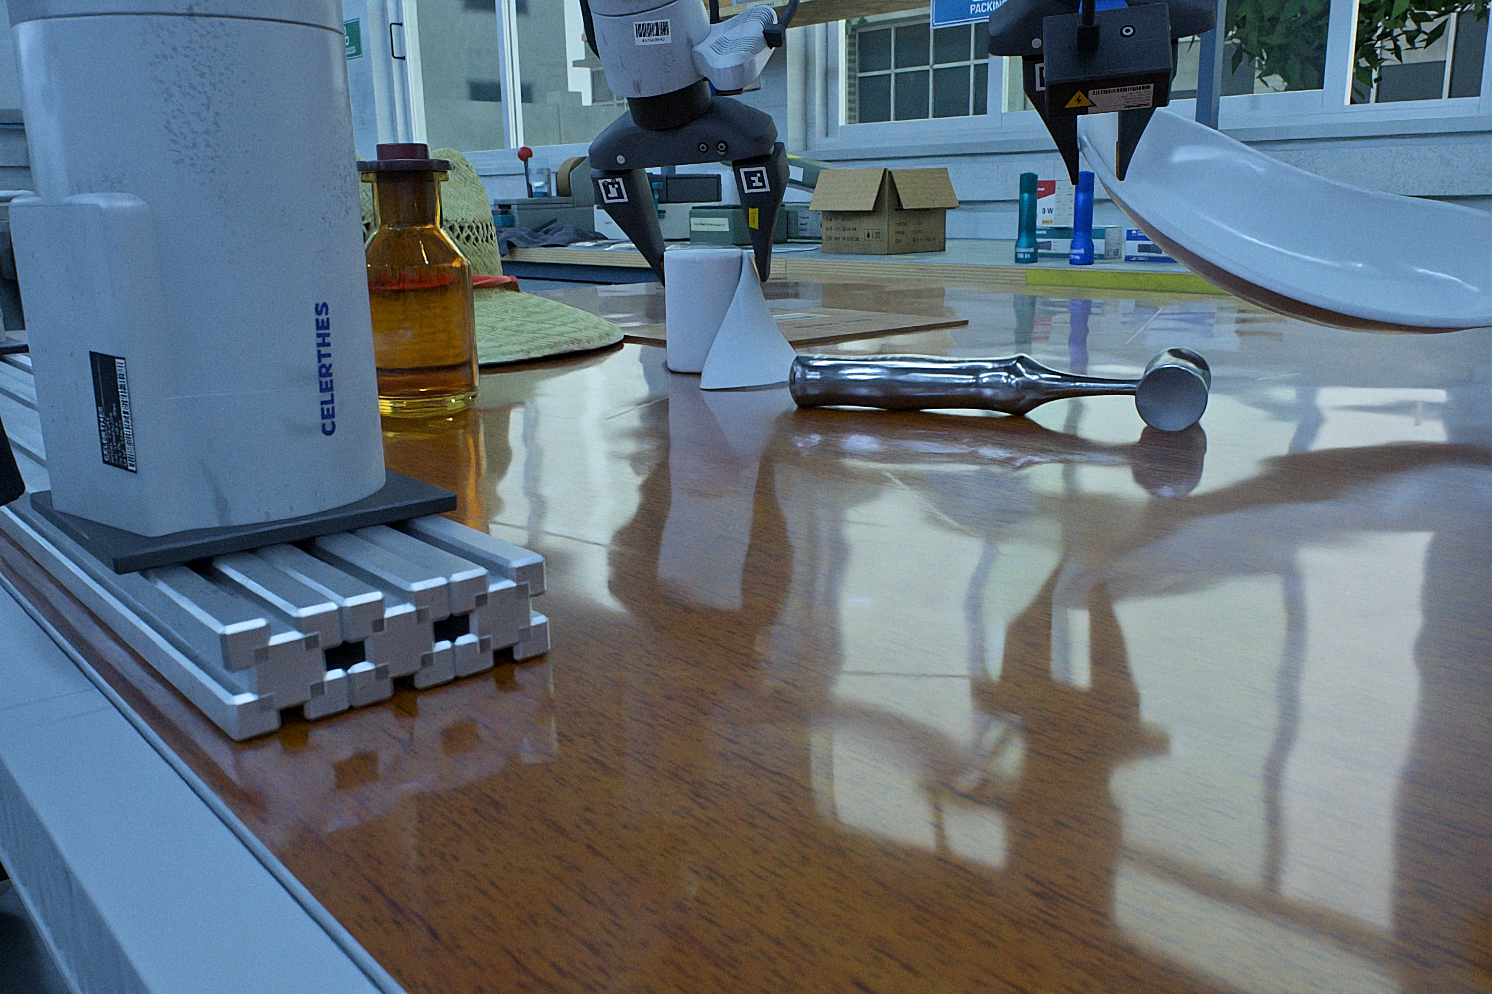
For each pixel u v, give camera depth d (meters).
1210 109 2.193
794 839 0.256
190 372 0.355
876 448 0.639
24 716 0.333
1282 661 0.345
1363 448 0.616
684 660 0.355
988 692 0.328
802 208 2.606
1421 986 0.205
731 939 0.222
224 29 0.340
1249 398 0.764
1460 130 1.989
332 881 0.244
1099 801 0.269
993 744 0.297
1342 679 0.332
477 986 0.210
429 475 0.598
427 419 0.749
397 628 0.327
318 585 0.330
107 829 0.272
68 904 0.274
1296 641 0.360
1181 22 0.727
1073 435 0.662
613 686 0.337
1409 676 0.333
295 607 0.312
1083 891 0.235
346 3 4.752
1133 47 0.671
